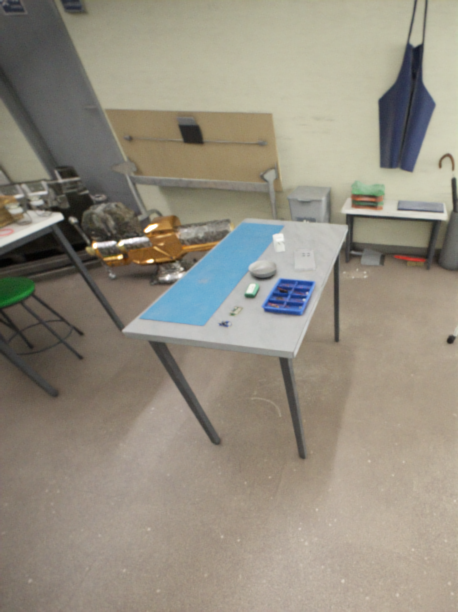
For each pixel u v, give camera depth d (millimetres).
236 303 997
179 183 2503
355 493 1291
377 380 1749
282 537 1170
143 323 919
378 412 1590
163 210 3009
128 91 2347
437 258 2841
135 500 1266
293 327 909
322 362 1852
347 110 2205
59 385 1712
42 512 1231
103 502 1260
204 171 2530
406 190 2516
